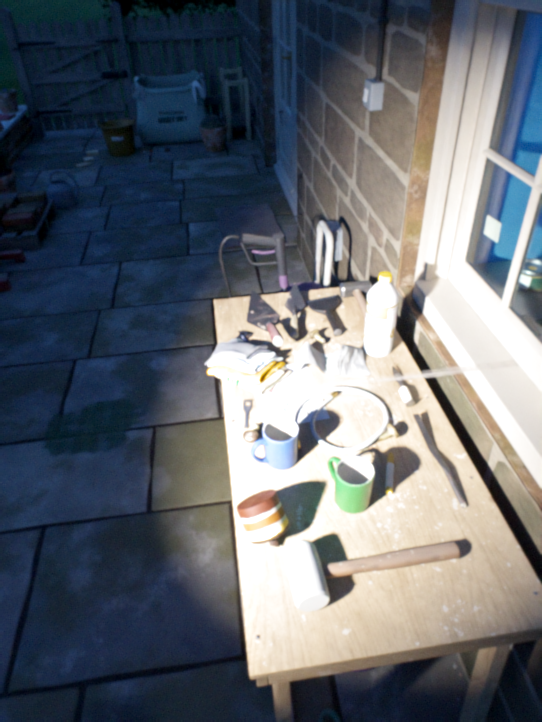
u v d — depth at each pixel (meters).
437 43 1.335
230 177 4.955
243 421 1.339
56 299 3.297
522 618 0.930
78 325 3.058
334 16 2.133
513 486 1.141
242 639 1.643
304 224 3.351
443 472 1.190
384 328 1.467
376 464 1.215
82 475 2.175
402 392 1.378
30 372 2.725
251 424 1.330
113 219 4.262
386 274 1.410
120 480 2.148
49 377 2.689
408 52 1.435
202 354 2.801
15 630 1.684
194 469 2.181
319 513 1.115
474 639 0.907
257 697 1.510
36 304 3.257
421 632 0.916
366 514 1.109
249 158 5.388
